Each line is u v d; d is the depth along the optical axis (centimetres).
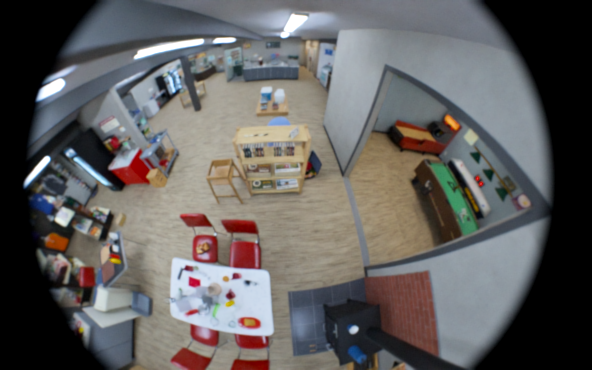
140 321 77.1
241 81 675.6
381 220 231.5
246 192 258.4
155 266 150.5
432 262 67.0
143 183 240.7
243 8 66.8
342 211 243.1
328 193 263.8
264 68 603.4
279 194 259.1
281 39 507.3
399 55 79.9
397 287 97.9
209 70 825.5
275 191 248.5
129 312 72.4
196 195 247.5
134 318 75.3
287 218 233.6
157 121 454.5
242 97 512.4
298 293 162.3
